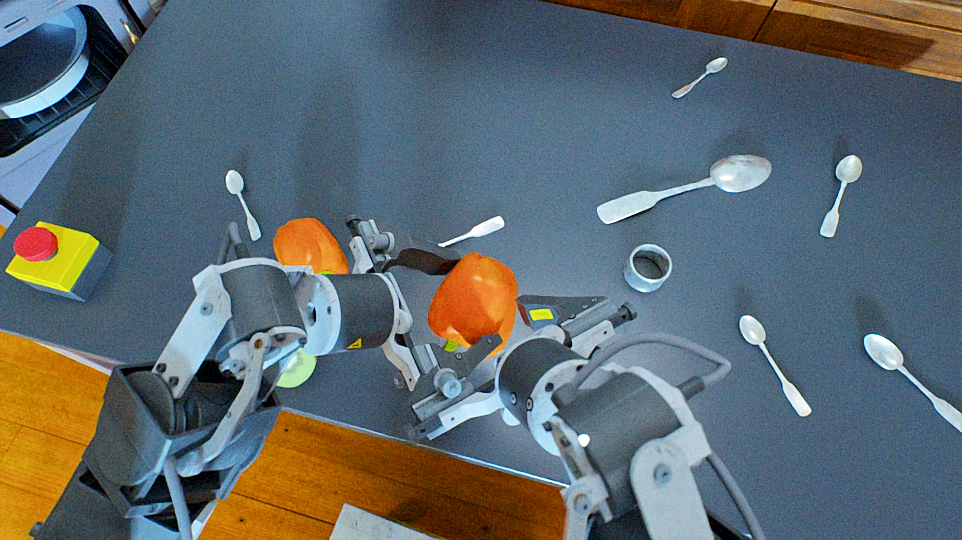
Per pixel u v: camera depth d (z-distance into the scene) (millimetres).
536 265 708
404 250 470
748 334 669
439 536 1127
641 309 684
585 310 403
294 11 895
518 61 855
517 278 700
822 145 794
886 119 815
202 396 345
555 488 1293
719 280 702
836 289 699
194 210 736
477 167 771
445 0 909
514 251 716
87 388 1379
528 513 1270
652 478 247
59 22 1103
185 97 817
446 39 872
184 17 886
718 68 847
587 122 806
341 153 778
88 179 755
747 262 713
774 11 949
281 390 637
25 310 674
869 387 646
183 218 731
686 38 879
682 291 695
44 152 1021
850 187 764
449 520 1262
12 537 1237
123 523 328
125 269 699
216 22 882
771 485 600
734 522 584
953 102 830
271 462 1310
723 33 1017
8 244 712
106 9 923
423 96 823
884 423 629
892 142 797
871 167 778
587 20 894
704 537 257
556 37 877
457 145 786
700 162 779
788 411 634
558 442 281
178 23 881
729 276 705
